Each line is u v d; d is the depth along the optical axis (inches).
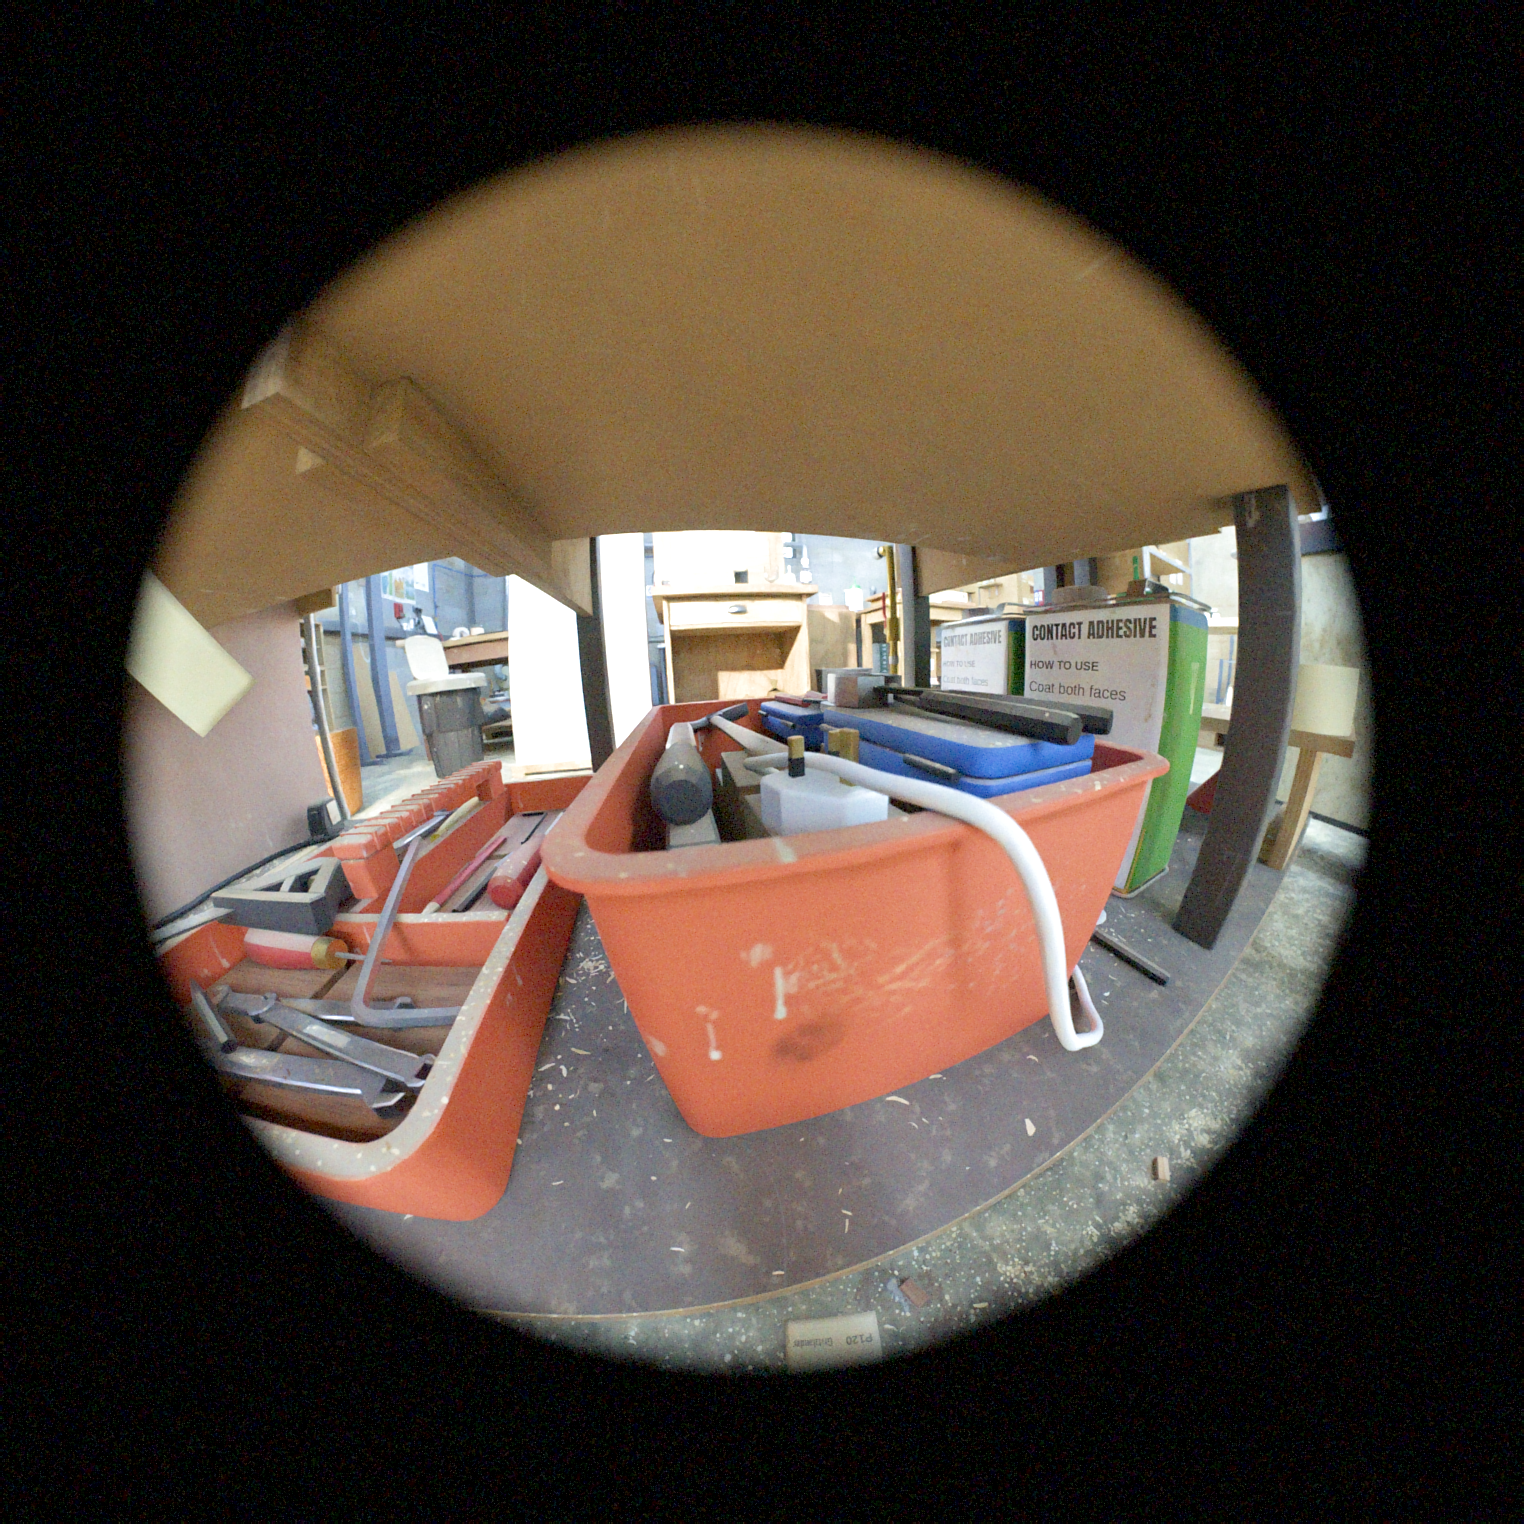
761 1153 4.57
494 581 180.05
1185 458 4.11
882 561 226.53
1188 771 8.83
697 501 9.37
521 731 67.63
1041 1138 3.74
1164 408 3.17
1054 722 4.64
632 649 72.20
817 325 3.44
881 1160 4.19
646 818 8.43
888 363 4.08
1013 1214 5.83
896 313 3.08
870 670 71.54
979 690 17.54
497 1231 2.70
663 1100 5.64
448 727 65.43
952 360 3.78
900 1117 4.93
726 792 11.75
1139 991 5.86
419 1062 3.40
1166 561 83.04
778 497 9.39
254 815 12.52
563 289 2.46
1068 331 2.59
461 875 10.06
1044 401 4.16
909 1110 5.03
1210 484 4.51
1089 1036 4.59
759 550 78.28
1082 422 4.37
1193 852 10.45
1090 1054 4.93
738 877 2.93
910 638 25.08
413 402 3.17
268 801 13.69
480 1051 4.15
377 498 4.21
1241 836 5.46
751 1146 4.71
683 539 74.40
